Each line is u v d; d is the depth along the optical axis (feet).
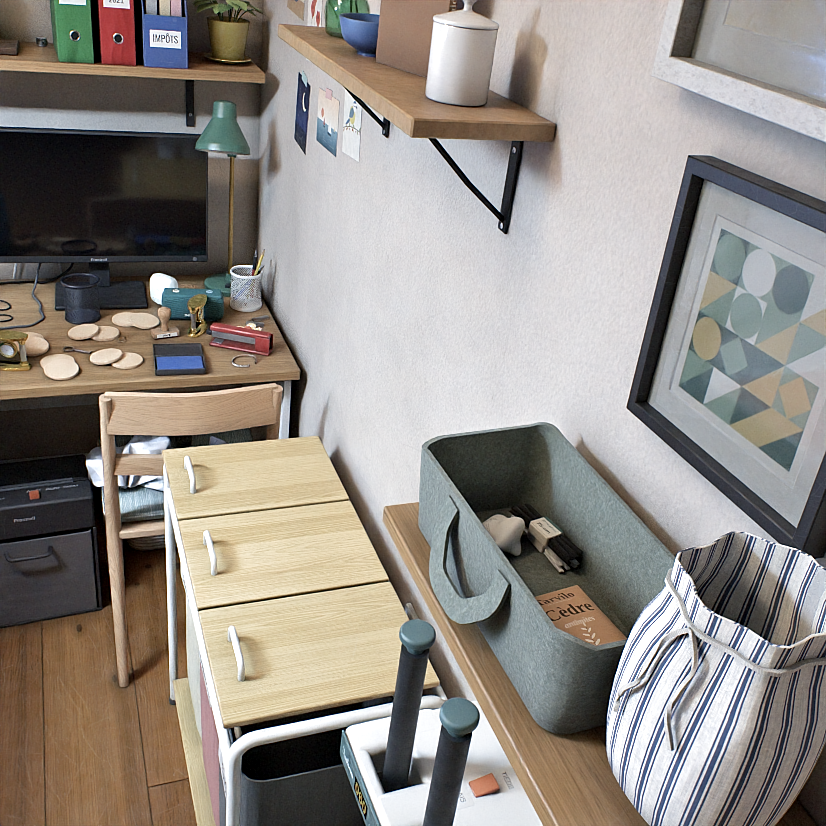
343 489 5.634
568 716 2.388
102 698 6.966
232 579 4.801
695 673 1.928
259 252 8.224
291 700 4.138
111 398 5.793
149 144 7.032
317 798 4.488
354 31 3.928
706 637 1.890
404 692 3.282
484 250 3.848
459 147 4.000
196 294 7.267
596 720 2.445
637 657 2.103
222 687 4.158
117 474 6.191
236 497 5.436
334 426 6.309
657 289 2.617
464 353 4.129
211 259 8.268
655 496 2.841
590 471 2.994
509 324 3.685
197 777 6.147
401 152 4.671
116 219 7.246
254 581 4.807
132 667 7.286
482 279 3.889
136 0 6.936
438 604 2.845
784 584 2.088
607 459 3.082
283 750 5.292
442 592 2.738
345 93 5.461
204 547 5.002
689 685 1.937
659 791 2.053
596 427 3.131
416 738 3.675
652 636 2.065
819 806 2.291
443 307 4.316
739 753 1.876
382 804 3.392
